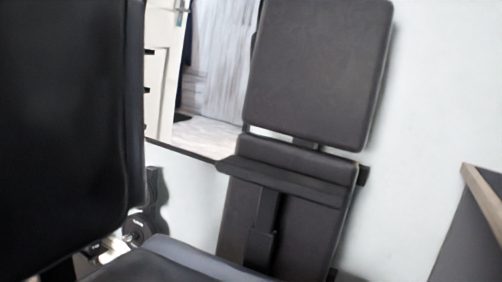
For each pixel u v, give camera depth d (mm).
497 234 370
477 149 672
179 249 629
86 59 467
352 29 598
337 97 624
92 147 503
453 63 663
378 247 802
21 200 386
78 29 441
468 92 661
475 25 627
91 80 484
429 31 671
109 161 540
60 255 457
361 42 595
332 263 857
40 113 403
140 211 1090
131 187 618
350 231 823
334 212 650
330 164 645
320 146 816
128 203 610
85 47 460
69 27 427
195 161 964
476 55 639
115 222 573
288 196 682
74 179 472
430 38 673
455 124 684
